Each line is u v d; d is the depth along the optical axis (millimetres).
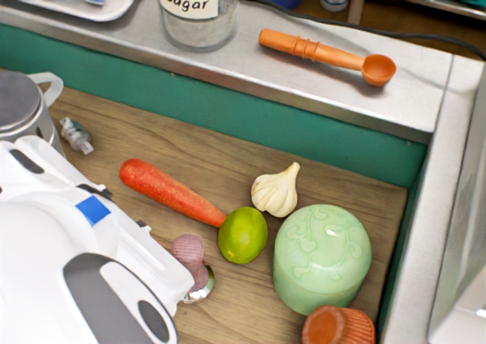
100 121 936
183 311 788
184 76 863
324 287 721
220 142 922
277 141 908
